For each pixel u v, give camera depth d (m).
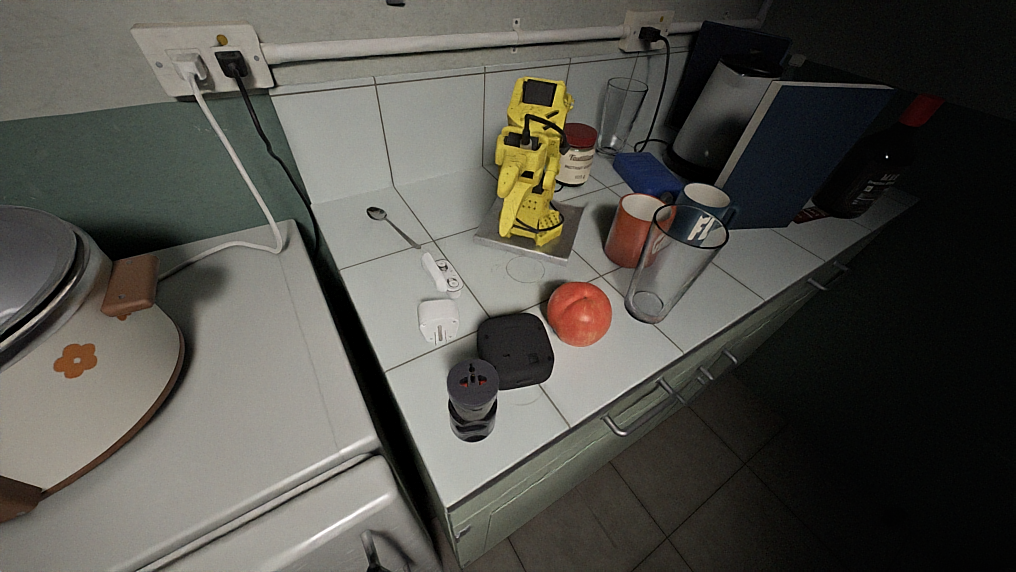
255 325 0.456
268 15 0.458
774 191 0.631
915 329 0.929
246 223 0.608
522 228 0.532
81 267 0.298
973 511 0.959
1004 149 0.720
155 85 0.445
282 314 0.471
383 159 0.650
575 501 1.086
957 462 0.951
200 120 0.489
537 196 0.493
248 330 0.450
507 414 0.402
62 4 0.371
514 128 0.344
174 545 0.309
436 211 0.652
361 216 0.625
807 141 0.564
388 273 0.536
